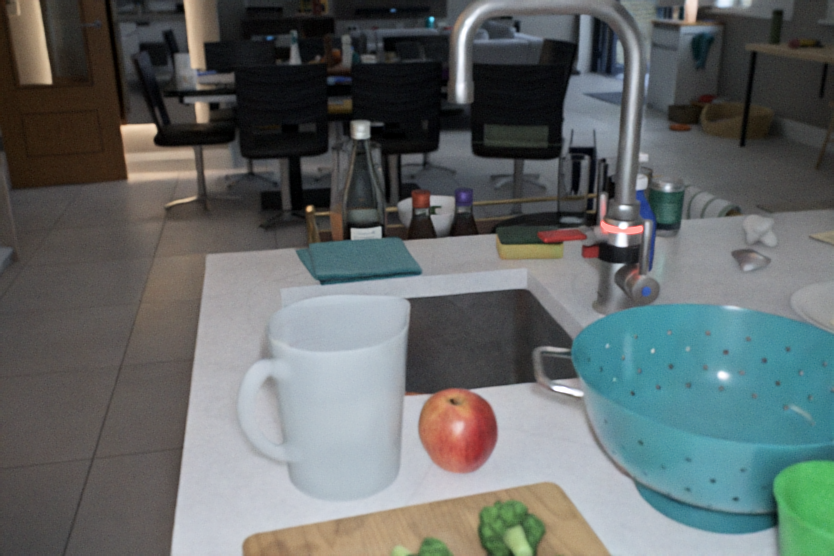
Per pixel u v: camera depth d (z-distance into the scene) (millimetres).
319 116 4182
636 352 746
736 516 625
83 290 3630
